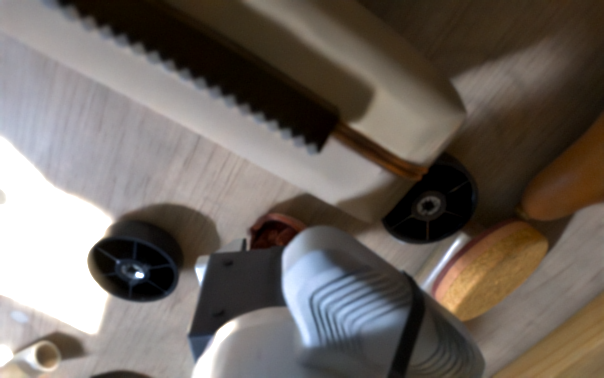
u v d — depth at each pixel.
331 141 0.119
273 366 0.131
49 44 0.099
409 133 0.118
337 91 0.110
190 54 0.092
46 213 0.259
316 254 0.113
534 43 0.207
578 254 0.305
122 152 0.236
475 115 0.232
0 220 0.260
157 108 0.114
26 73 0.204
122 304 0.315
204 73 0.095
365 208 0.135
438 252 0.276
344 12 0.103
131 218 0.265
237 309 0.179
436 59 0.212
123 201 0.257
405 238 0.256
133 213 0.263
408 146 0.121
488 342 0.369
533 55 0.211
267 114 0.103
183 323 0.333
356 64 0.106
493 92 0.224
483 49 0.209
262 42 0.101
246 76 0.097
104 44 0.099
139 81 0.106
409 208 0.244
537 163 0.254
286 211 0.267
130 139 0.231
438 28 0.202
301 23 0.099
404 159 0.125
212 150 0.238
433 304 0.140
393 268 0.136
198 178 0.249
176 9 0.092
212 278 0.200
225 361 0.138
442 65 0.214
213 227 0.273
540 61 0.214
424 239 0.258
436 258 0.277
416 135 0.119
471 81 0.220
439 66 0.214
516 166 0.255
